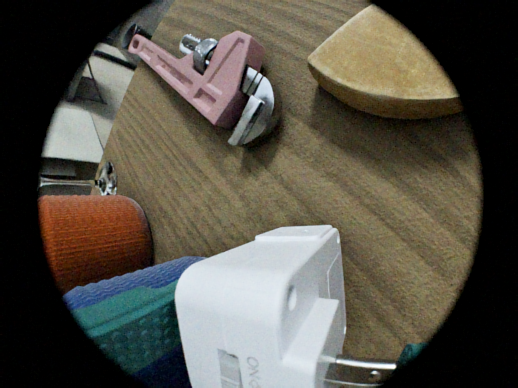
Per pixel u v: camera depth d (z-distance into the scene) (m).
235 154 0.155
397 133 0.099
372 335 0.104
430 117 0.089
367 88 0.084
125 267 0.183
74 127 0.430
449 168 0.087
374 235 0.106
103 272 0.164
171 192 0.196
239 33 0.120
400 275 0.099
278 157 0.136
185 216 0.185
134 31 1.708
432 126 0.090
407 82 0.075
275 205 0.137
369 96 0.085
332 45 0.089
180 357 0.081
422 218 0.094
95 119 0.661
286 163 0.133
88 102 0.714
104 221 0.173
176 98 0.193
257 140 0.130
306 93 0.125
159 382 0.067
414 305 0.094
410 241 0.097
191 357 0.052
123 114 0.257
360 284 0.109
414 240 0.096
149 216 0.218
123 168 0.252
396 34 0.073
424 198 0.093
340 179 0.115
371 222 0.107
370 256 0.107
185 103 0.186
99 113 0.710
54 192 0.354
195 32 0.182
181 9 0.197
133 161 0.237
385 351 0.100
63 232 0.139
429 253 0.092
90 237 0.156
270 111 0.117
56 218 0.139
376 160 0.105
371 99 0.087
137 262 0.194
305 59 0.125
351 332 0.111
